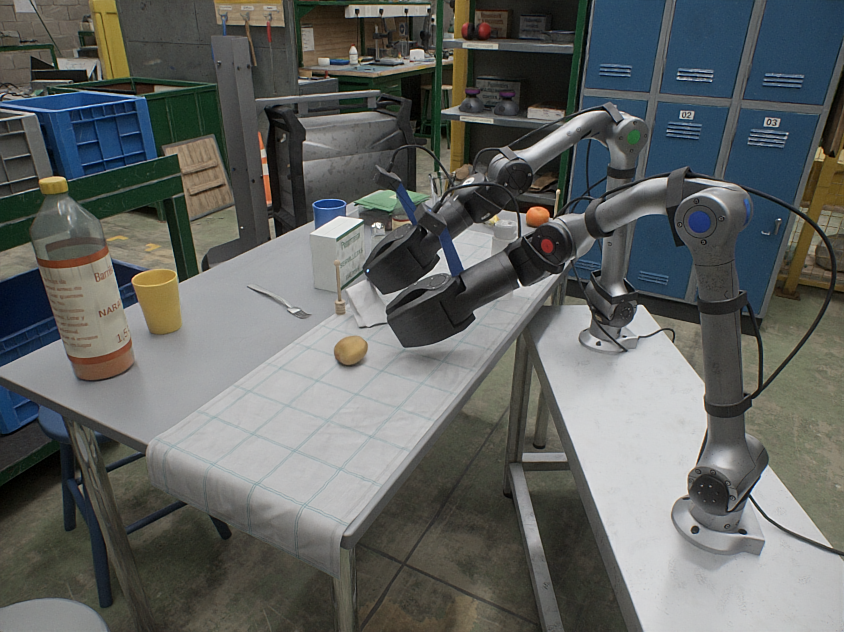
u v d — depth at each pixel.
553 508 1.679
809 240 2.780
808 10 2.011
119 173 1.639
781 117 2.174
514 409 1.559
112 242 3.490
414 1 5.699
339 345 0.957
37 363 0.971
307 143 2.557
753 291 2.469
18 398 1.662
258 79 3.851
